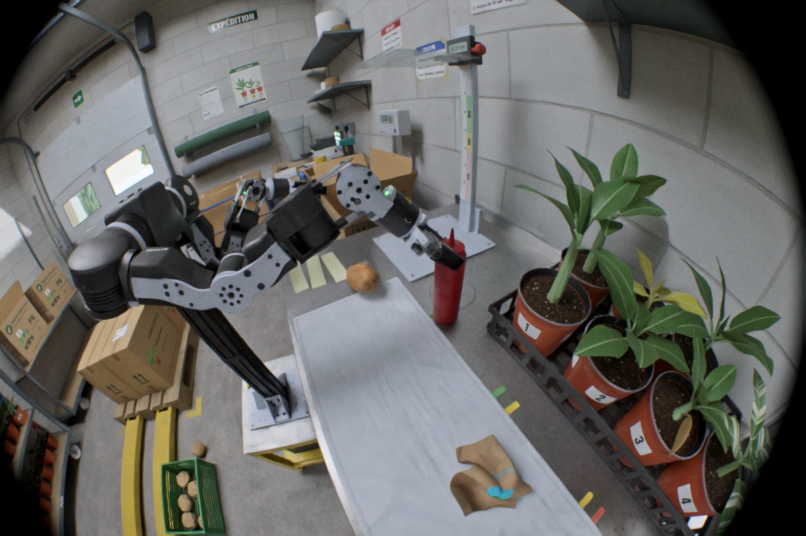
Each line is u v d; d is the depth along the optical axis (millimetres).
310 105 1962
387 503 241
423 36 651
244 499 737
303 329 509
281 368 848
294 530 647
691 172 183
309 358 449
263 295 1934
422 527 208
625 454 168
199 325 438
